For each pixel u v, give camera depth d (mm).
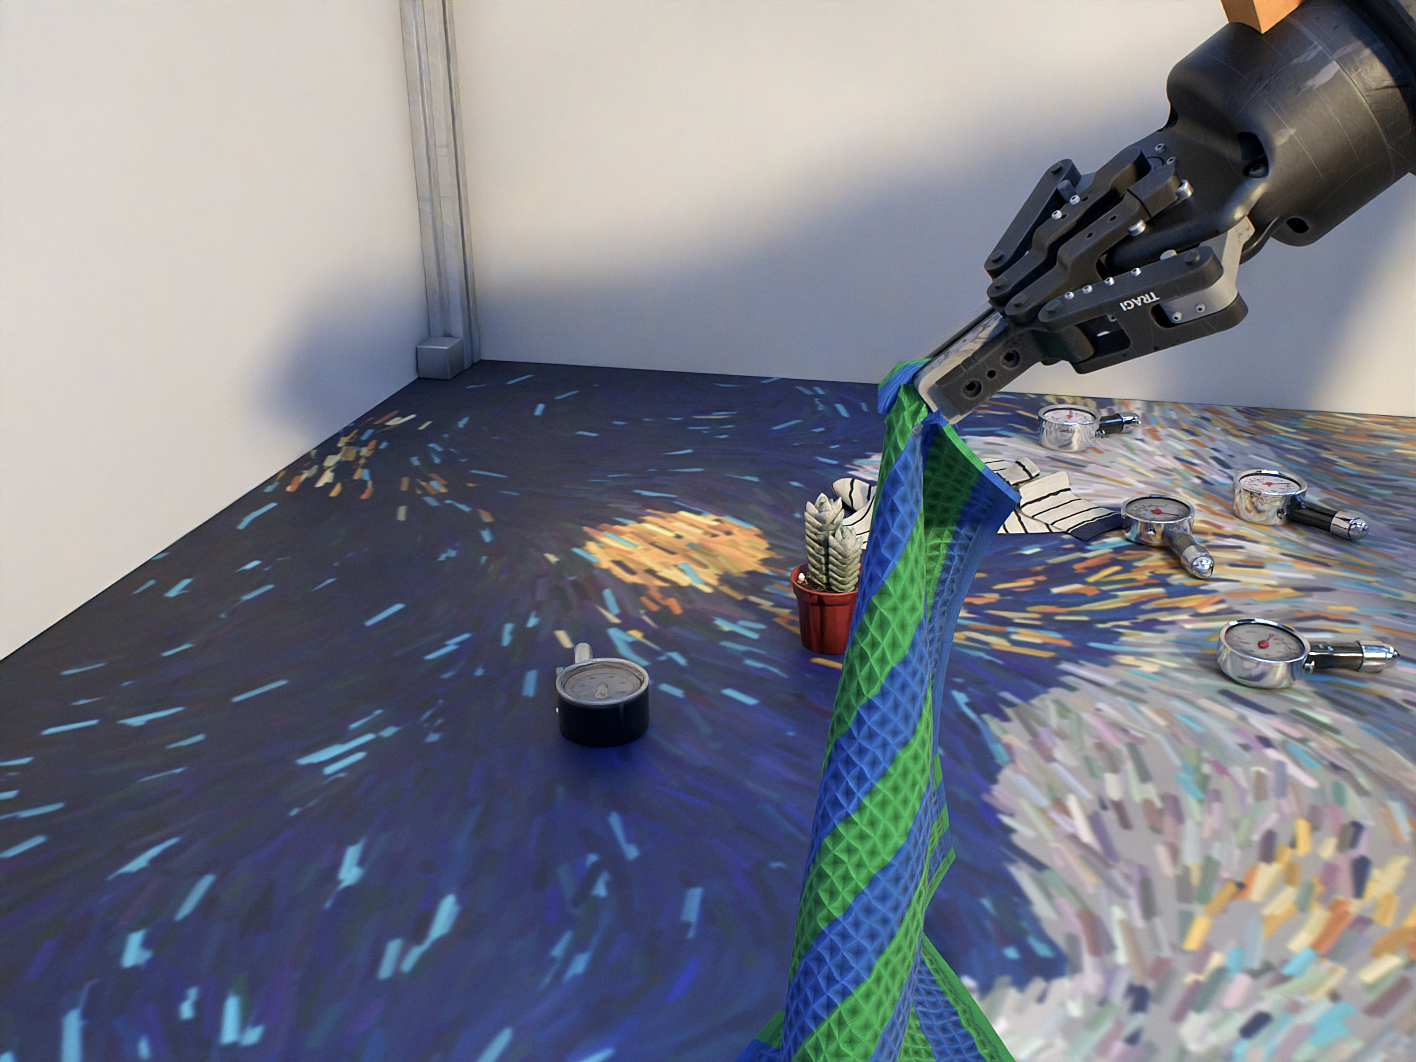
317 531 1149
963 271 1416
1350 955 669
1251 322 1366
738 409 1414
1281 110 441
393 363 1470
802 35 1369
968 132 1364
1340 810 775
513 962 673
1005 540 1112
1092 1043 619
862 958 498
